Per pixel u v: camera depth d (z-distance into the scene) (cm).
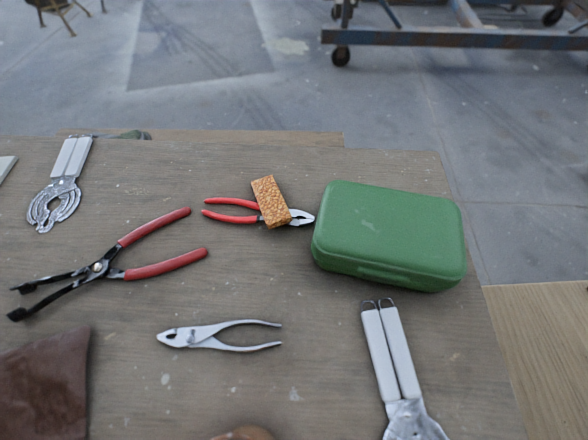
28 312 36.4
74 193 49.3
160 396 32.6
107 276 39.8
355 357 34.9
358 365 34.4
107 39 237.0
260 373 33.9
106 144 56.9
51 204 48.3
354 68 211.1
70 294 39.4
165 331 36.6
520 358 60.4
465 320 37.4
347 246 35.5
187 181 51.3
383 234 36.5
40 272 41.2
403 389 32.3
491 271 118.9
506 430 30.8
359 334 36.4
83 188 50.3
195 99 188.6
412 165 53.6
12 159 53.4
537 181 147.5
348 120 176.1
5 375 32.1
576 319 65.0
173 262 40.9
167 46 230.2
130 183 51.0
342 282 40.4
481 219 133.9
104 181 51.2
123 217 46.8
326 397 32.5
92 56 220.9
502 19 260.0
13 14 265.3
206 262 42.2
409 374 32.9
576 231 130.2
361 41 194.5
